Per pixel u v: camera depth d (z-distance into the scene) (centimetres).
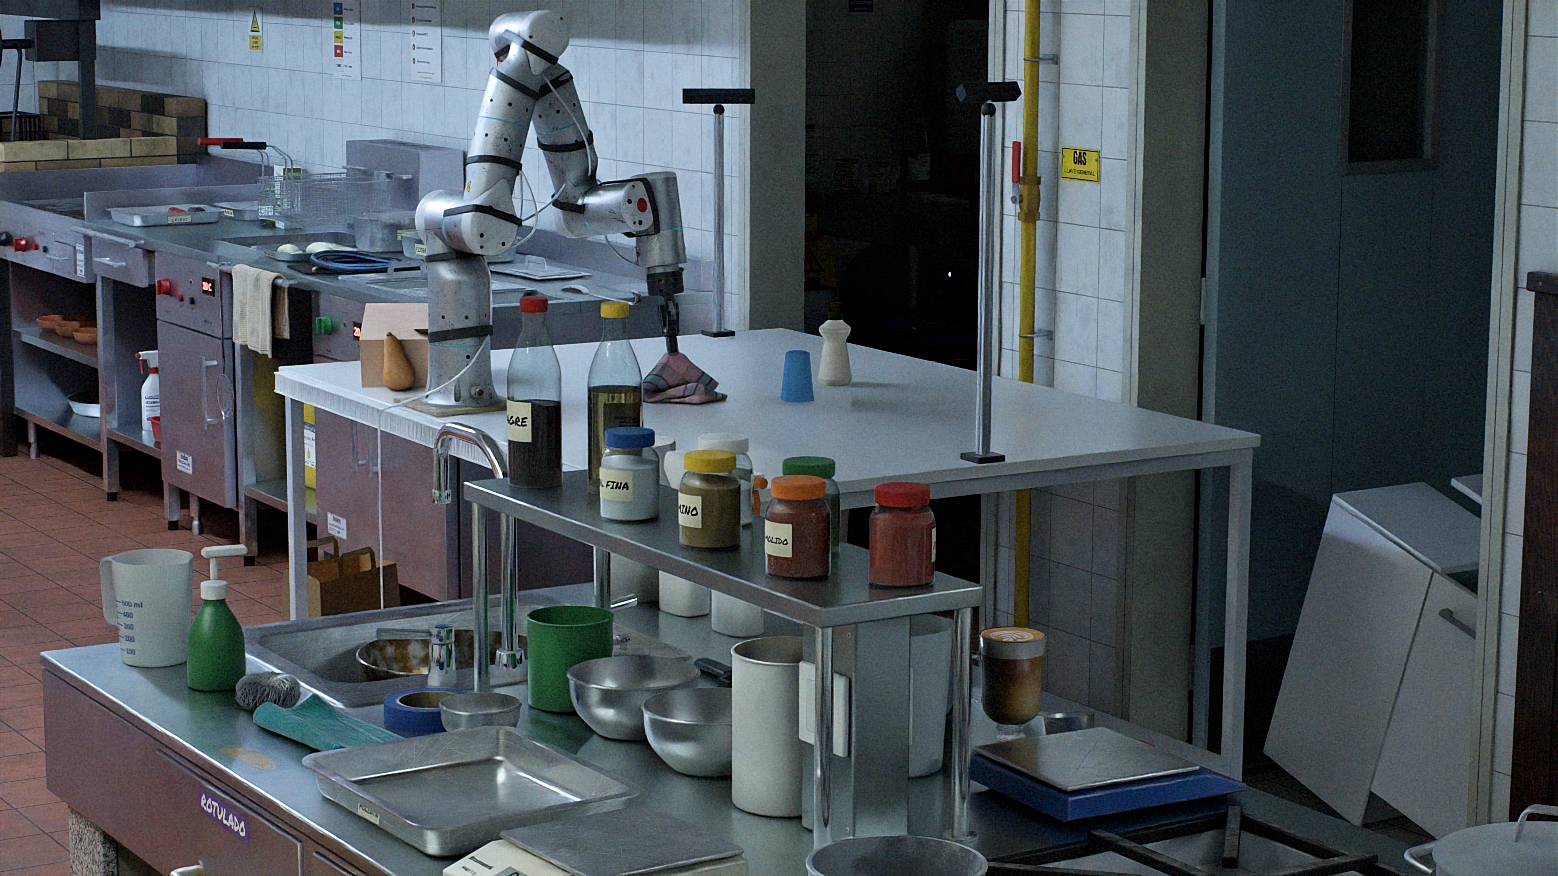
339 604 729.7
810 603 298.0
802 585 306.0
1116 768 320.8
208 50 1053.7
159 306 895.3
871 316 1378.3
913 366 663.6
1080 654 656.3
